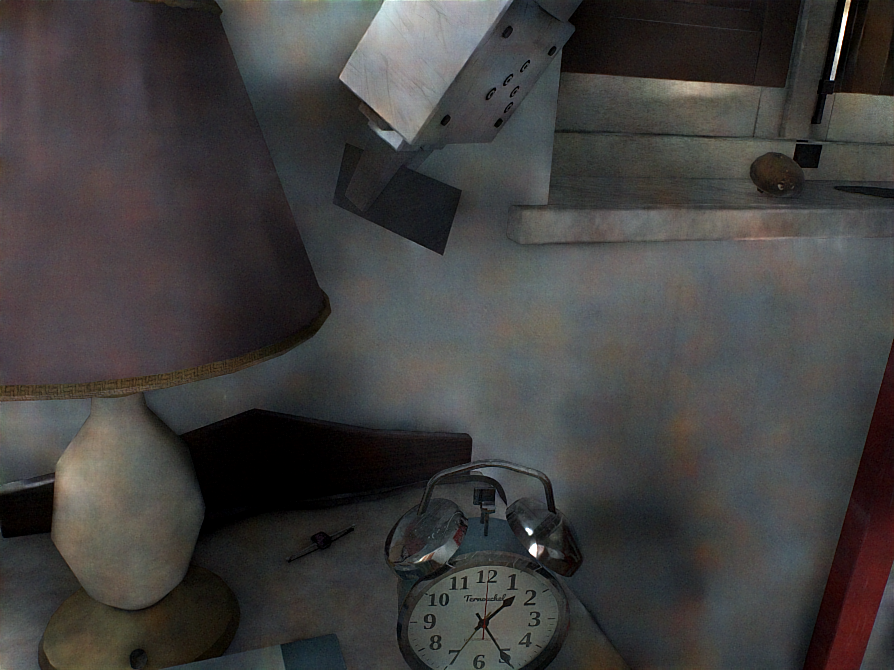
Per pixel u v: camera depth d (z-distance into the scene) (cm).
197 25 32.0
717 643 92.3
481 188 61.0
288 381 60.9
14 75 27.7
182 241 30.5
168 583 42.2
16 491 52.8
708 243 70.9
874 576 65.5
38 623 45.8
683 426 77.8
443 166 59.3
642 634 86.8
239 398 60.0
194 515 42.0
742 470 83.2
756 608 92.6
